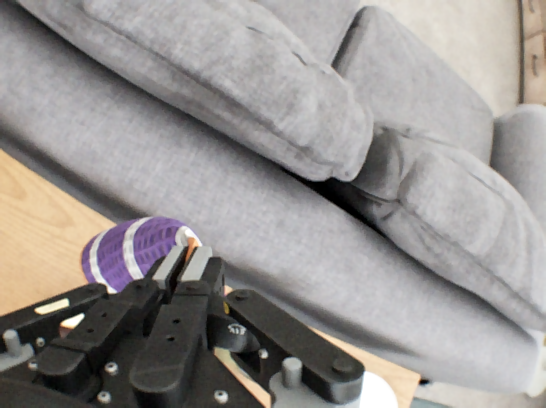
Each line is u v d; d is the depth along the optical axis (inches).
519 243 21.49
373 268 21.40
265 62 17.18
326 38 37.24
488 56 79.89
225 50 16.32
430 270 23.58
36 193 17.18
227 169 18.87
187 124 18.59
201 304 5.06
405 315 21.79
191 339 3.98
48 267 16.79
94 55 15.96
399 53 41.05
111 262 10.97
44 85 15.97
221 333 5.24
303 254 19.73
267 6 35.26
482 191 21.69
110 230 12.38
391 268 21.95
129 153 17.09
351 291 20.62
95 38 15.03
